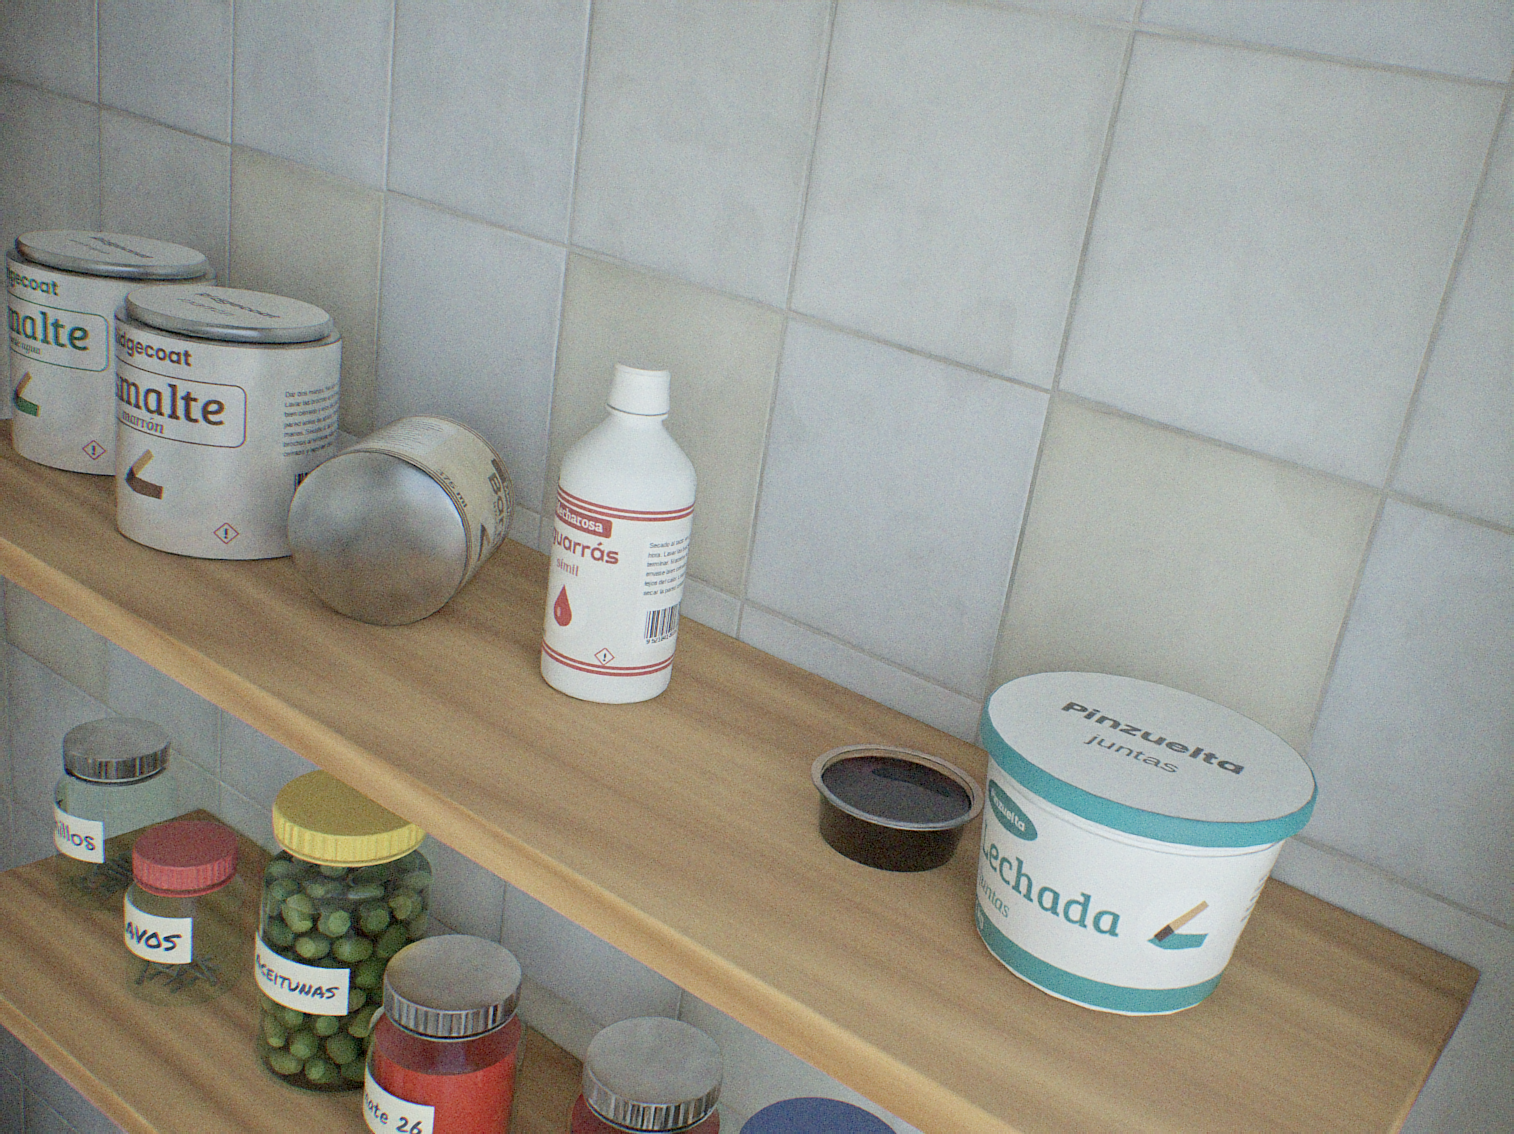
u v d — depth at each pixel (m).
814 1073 0.796
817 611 0.731
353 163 0.855
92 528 0.739
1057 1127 0.440
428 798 0.561
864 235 0.671
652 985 0.855
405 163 0.830
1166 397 0.606
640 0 0.715
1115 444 0.623
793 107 0.679
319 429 0.742
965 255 0.645
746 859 0.554
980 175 0.633
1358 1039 0.516
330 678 0.631
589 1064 0.702
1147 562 0.626
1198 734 0.526
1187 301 0.593
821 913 0.528
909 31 0.638
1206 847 0.463
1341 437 0.570
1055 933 0.492
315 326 0.726
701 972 0.497
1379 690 0.582
